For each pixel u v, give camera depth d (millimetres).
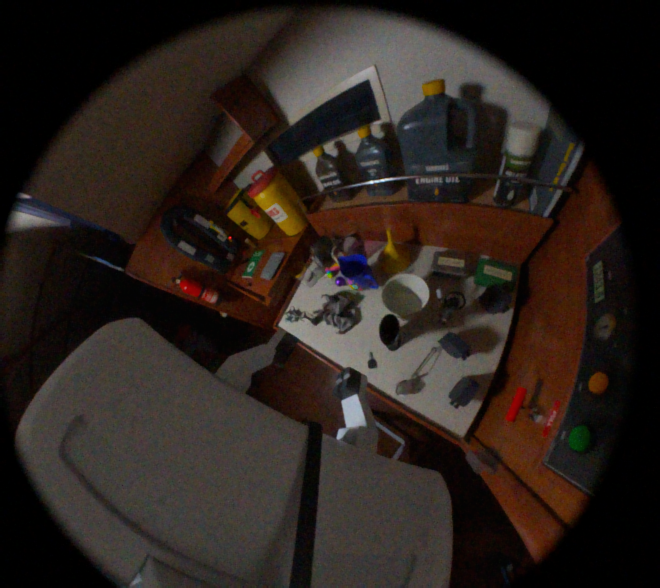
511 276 267
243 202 763
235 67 156
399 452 832
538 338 183
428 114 154
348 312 553
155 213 610
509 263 292
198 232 834
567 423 61
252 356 71
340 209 505
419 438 887
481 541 378
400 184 421
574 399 63
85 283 779
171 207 658
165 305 3448
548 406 112
